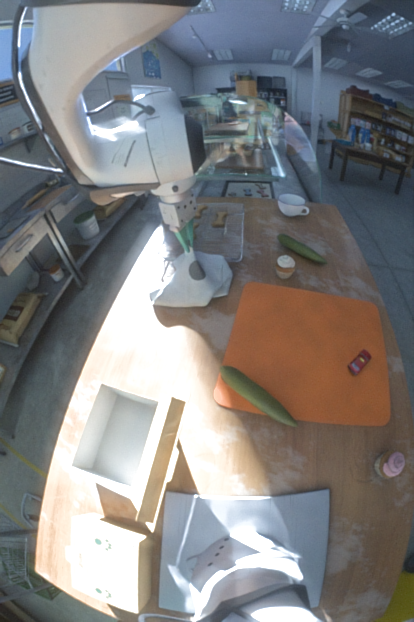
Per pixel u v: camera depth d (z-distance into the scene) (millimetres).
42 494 727
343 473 260
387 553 110
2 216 1305
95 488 263
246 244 684
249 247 673
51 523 187
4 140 1035
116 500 253
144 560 155
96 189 217
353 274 569
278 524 215
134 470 295
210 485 279
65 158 161
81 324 1652
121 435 339
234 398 380
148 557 168
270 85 5301
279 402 346
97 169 201
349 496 228
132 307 546
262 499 250
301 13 1409
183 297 519
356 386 363
